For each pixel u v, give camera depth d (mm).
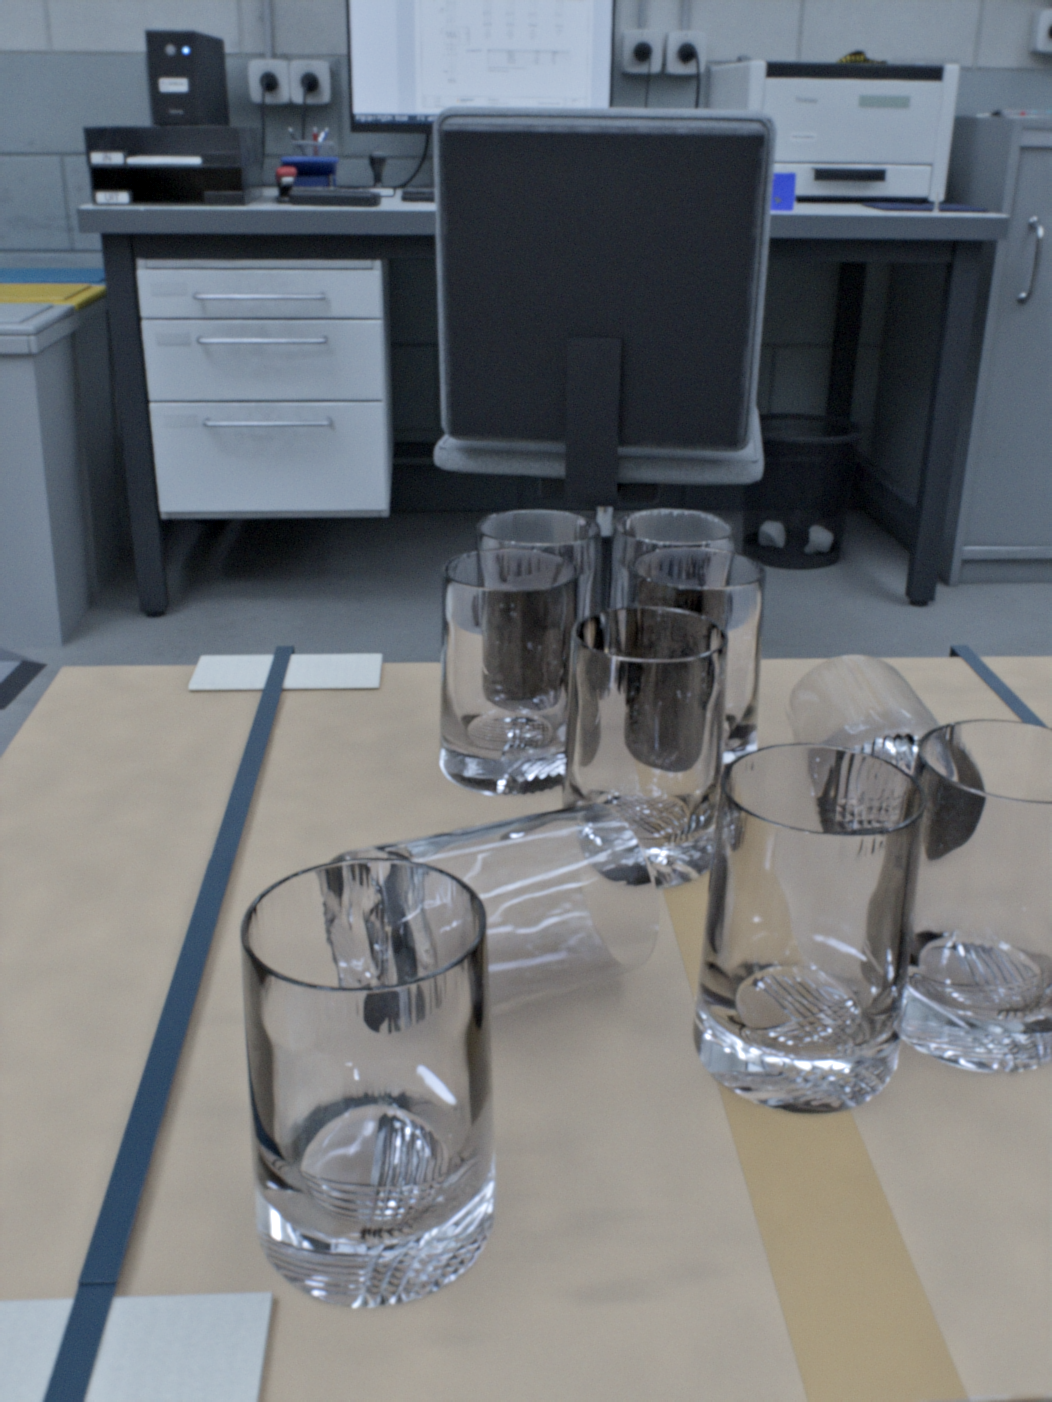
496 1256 434
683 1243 440
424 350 3117
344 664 890
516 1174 468
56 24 2793
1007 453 2702
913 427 2982
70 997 558
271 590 2718
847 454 2803
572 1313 414
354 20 2643
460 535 3093
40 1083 508
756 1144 483
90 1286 414
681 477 1877
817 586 2788
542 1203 456
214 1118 492
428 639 2475
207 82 2592
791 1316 413
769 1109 500
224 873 639
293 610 2610
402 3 2642
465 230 1714
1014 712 841
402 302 3071
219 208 2249
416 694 857
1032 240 2539
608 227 1689
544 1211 452
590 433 1798
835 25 2911
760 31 2904
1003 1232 446
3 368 2197
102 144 2319
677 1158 476
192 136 2522
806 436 2997
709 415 1785
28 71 2823
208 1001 557
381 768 759
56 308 2368
